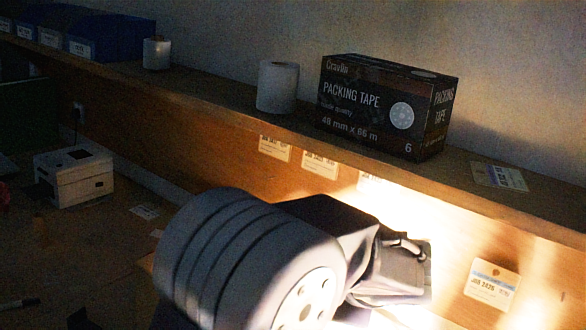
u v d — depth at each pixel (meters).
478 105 1.020
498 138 1.007
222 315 0.234
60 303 1.161
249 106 1.094
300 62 1.288
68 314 1.128
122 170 1.960
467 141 1.053
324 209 0.328
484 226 1.018
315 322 0.271
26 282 1.214
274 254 0.236
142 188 1.832
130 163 1.909
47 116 2.060
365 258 0.322
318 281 0.257
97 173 1.674
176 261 0.257
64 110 2.076
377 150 0.904
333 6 1.187
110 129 1.858
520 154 0.984
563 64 0.891
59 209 1.602
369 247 0.327
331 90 0.942
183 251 0.258
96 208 1.644
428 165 0.859
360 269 0.322
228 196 0.281
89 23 1.476
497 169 0.863
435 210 1.084
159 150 1.681
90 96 1.904
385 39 1.122
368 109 0.898
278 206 0.314
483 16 0.969
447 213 1.067
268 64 1.041
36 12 1.710
